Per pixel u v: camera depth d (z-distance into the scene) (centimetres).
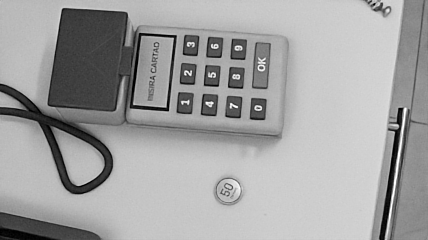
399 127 73.8
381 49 64.8
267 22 65.3
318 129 63.1
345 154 62.6
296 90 63.9
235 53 61.2
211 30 62.1
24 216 61.4
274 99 60.6
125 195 61.8
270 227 61.2
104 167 61.7
